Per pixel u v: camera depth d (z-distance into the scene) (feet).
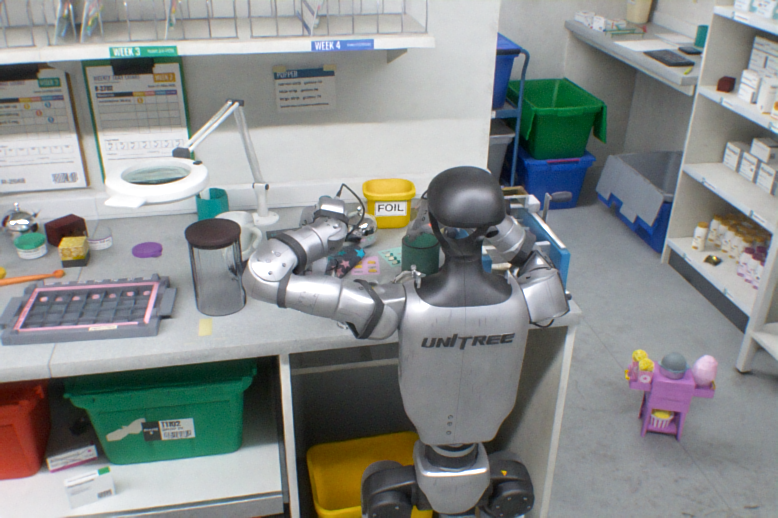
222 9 5.668
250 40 4.936
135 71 5.684
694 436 8.317
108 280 5.101
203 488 5.366
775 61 9.791
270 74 5.969
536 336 5.671
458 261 3.731
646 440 8.256
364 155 6.449
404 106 6.307
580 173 13.362
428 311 3.735
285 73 5.950
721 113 10.789
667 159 13.327
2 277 5.259
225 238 4.596
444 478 4.326
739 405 8.797
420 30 5.284
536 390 5.775
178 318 4.825
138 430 5.366
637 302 10.850
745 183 10.439
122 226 6.024
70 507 5.181
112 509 5.176
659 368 8.110
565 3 13.972
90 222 6.084
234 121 6.095
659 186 13.510
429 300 3.747
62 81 5.641
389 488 4.467
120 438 5.380
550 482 5.774
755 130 11.036
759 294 8.841
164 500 5.260
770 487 7.618
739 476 7.764
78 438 5.810
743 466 7.895
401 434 6.383
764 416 8.619
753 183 10.443
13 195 6.040
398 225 6.010
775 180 9.982
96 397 5.023
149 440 5.440
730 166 10.945
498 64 12.199
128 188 4.218
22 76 5.536
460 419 4.084
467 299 3.737
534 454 5.948
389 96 6.240
